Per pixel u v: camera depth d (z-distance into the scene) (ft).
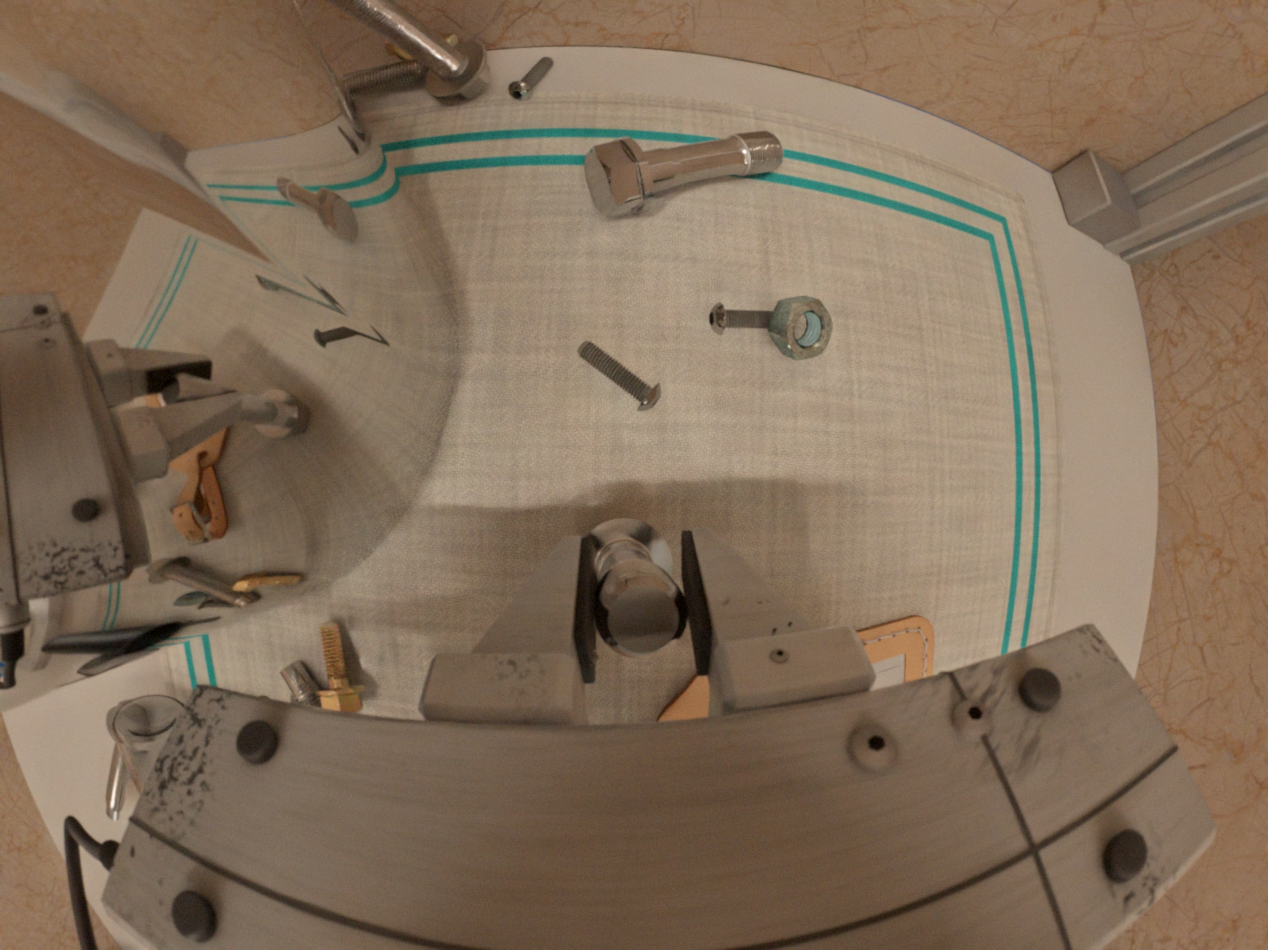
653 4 0.414
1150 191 0.404
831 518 0.500
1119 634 0.547
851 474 0.502
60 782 0.384
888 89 0.507
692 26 0.452
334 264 0.210
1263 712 0.204
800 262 0.502
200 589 0.189
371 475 0.338
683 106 0.497
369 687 0.462
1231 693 0.295
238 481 0.184
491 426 0.477
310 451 0.241
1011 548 0.519
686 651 0.487
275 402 0.193
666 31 0.465
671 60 0.501
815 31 0.426
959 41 0.360
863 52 0.444
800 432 0.498
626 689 0.482
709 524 0.490
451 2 0.381
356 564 0.442
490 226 0.479
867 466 0.504
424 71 0.449
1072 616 0.534
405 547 0.469
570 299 0.484
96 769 0.408
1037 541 0.524
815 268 0.503
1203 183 0.264
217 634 0.447
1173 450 0.519
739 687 0.191
